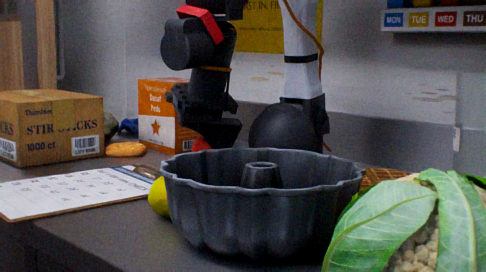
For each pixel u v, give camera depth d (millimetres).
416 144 1116
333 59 1269
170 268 644
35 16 1675
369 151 1193
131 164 1171
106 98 1946
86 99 1204
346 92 1254
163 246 712
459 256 445
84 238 738
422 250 463
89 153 1223
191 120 852
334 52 1266
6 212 828
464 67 1063
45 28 1674
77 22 2028
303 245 643
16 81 1816
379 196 499
